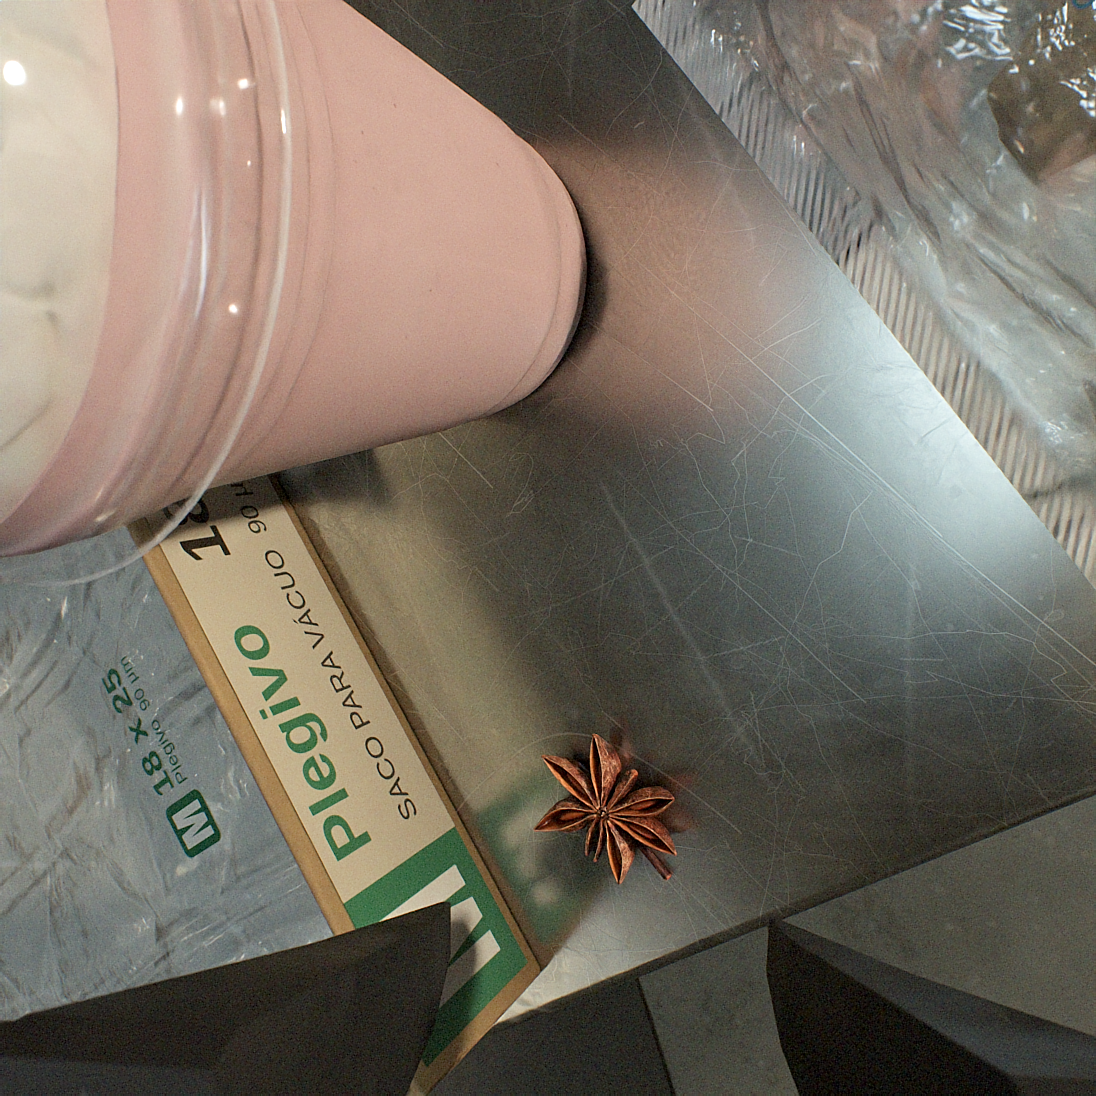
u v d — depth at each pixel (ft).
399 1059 0.438
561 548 0.703
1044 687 0.555
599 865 0.726
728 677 0.652
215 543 0.738
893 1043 0.352
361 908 0.665
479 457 0.727
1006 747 0.570
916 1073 0.334
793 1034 0.458
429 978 0.476
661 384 0.645
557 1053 3.441
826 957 0.426
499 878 0.776
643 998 4.062
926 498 0.572
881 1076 0.362
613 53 0.629
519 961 0.751
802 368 0.597
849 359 0.583
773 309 0.601
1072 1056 0.297
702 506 0.643
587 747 0.716
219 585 0.720
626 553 0.677
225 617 0.708
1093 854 3.114
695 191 0.615
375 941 0.422
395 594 0.788
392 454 0.768
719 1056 3.919
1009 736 0.568
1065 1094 0.270
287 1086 0.327
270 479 0.825
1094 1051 0.303
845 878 0.631
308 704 0.725
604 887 0.727
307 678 0.737
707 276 0.619
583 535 0.692
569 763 0.707
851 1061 0.390
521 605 0.727
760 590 0.632
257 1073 0.306
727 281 0.613
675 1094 4.052
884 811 0.612
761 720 0.645
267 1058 0.312
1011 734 0.568
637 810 0.686
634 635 0.683
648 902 0.709
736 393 0.621
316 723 0.721
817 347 0.591
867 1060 0.374
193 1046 0.284
